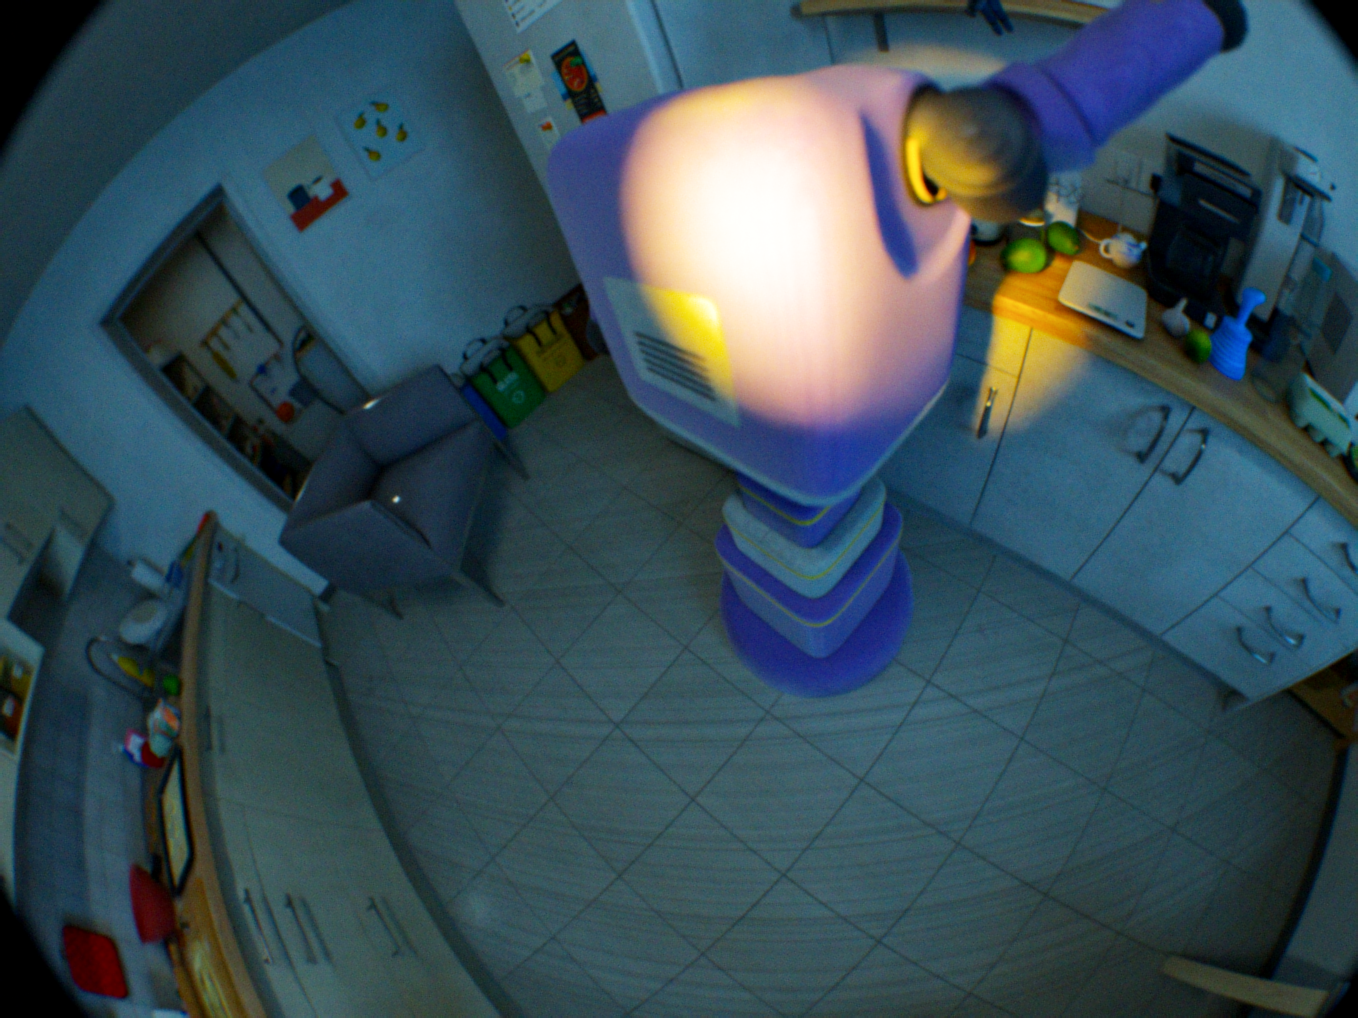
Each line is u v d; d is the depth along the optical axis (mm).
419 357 1969
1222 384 390
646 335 491
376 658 1700
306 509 1308
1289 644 410
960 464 1042
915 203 308
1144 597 794
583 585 1624
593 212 390
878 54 699
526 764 1283
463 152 1557
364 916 679
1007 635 1119
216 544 1264
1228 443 423
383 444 1562
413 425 1546
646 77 561
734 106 222
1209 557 568
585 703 1363
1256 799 462
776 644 1135
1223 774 586
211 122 545
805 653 1101
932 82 238
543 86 682
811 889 898
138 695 657
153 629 861
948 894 783
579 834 1119
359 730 1501
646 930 915
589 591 1602
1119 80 120
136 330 1436
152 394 895
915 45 620
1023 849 779
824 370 353
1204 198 298
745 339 373
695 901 945
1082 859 690
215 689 814
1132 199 555
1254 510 422
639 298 445
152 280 1375
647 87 581
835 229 260
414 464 1539
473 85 1359
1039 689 1002
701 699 1283
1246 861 369
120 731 514
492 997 760
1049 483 854
